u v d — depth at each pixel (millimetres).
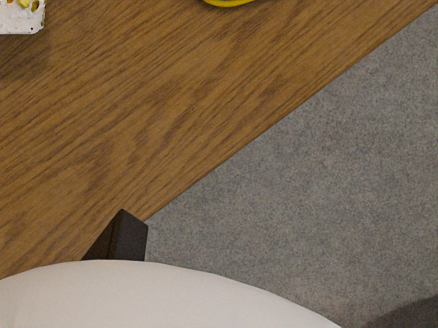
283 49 512
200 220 1371
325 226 1376
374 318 1432
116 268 88
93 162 534
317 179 1350
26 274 89
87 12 504
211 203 1362
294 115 1316
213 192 1356
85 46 510
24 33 457
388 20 507
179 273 89
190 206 1363
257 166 1342
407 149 1335
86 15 504
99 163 535
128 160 534
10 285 87
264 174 1347
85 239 551
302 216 1370
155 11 504
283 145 1331
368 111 1314
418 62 1290
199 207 1364
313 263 1397
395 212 1369
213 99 522
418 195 1360
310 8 504
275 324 84
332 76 518
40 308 80
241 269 1400
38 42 509
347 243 1386
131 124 526
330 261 1397
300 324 87
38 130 527
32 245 552
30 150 531
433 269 1403
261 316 84
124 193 541
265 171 1345
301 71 516
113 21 506
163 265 92
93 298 81
